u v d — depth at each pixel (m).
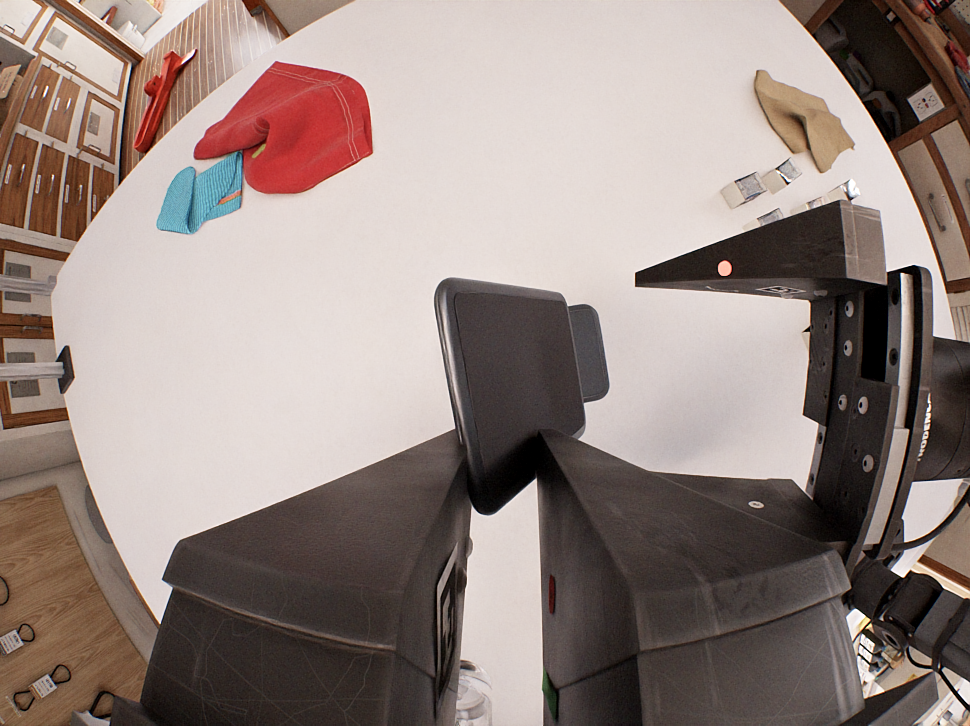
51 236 0.753
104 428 0.351
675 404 0.311
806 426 0.302
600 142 0.308
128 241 0.342
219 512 0.339
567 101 0.309
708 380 0.308
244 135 0.290
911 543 0.097
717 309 0.306
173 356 0.338
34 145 0.568
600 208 0.310
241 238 0.330
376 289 0.323
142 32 1.240
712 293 0.306
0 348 0.483
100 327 0.348
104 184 1.087
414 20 0.314
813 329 0.135
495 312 0.107
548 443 0.093
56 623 0.516
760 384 0.305
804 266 0.091
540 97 0.310
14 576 0.424
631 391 0.313
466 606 0.325
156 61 1.245
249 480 0.335
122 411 0.347
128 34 1.065
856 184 0.288
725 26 0.292
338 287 0.325
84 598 0.727
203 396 0.336
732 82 0.296
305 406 0.329
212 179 0.317
